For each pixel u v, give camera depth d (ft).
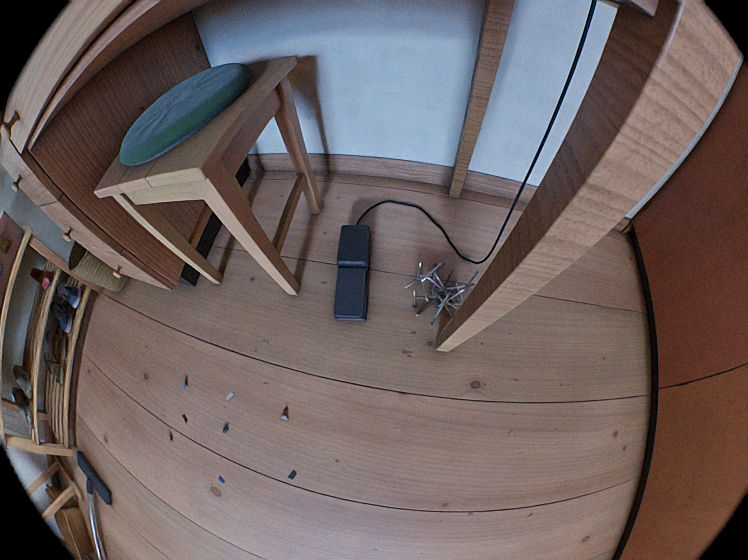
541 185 0.515
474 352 1.918
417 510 1.424
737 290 0.646
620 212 0.361
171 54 1.005
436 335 1.979
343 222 2.401
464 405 1.756
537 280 0.675
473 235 2.340
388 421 1.721
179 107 0.824
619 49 0.170
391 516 1.403
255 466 1.533
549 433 1.612
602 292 2.093
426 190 2.556
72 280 1.933
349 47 1.427
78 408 1.412
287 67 1.128
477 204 2.490
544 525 1.244
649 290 1.976
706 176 0.932
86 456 1.146
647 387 1.646
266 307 2.072
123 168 0.823
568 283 2.138
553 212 0.457
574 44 0.974
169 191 0.971
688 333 1.193
